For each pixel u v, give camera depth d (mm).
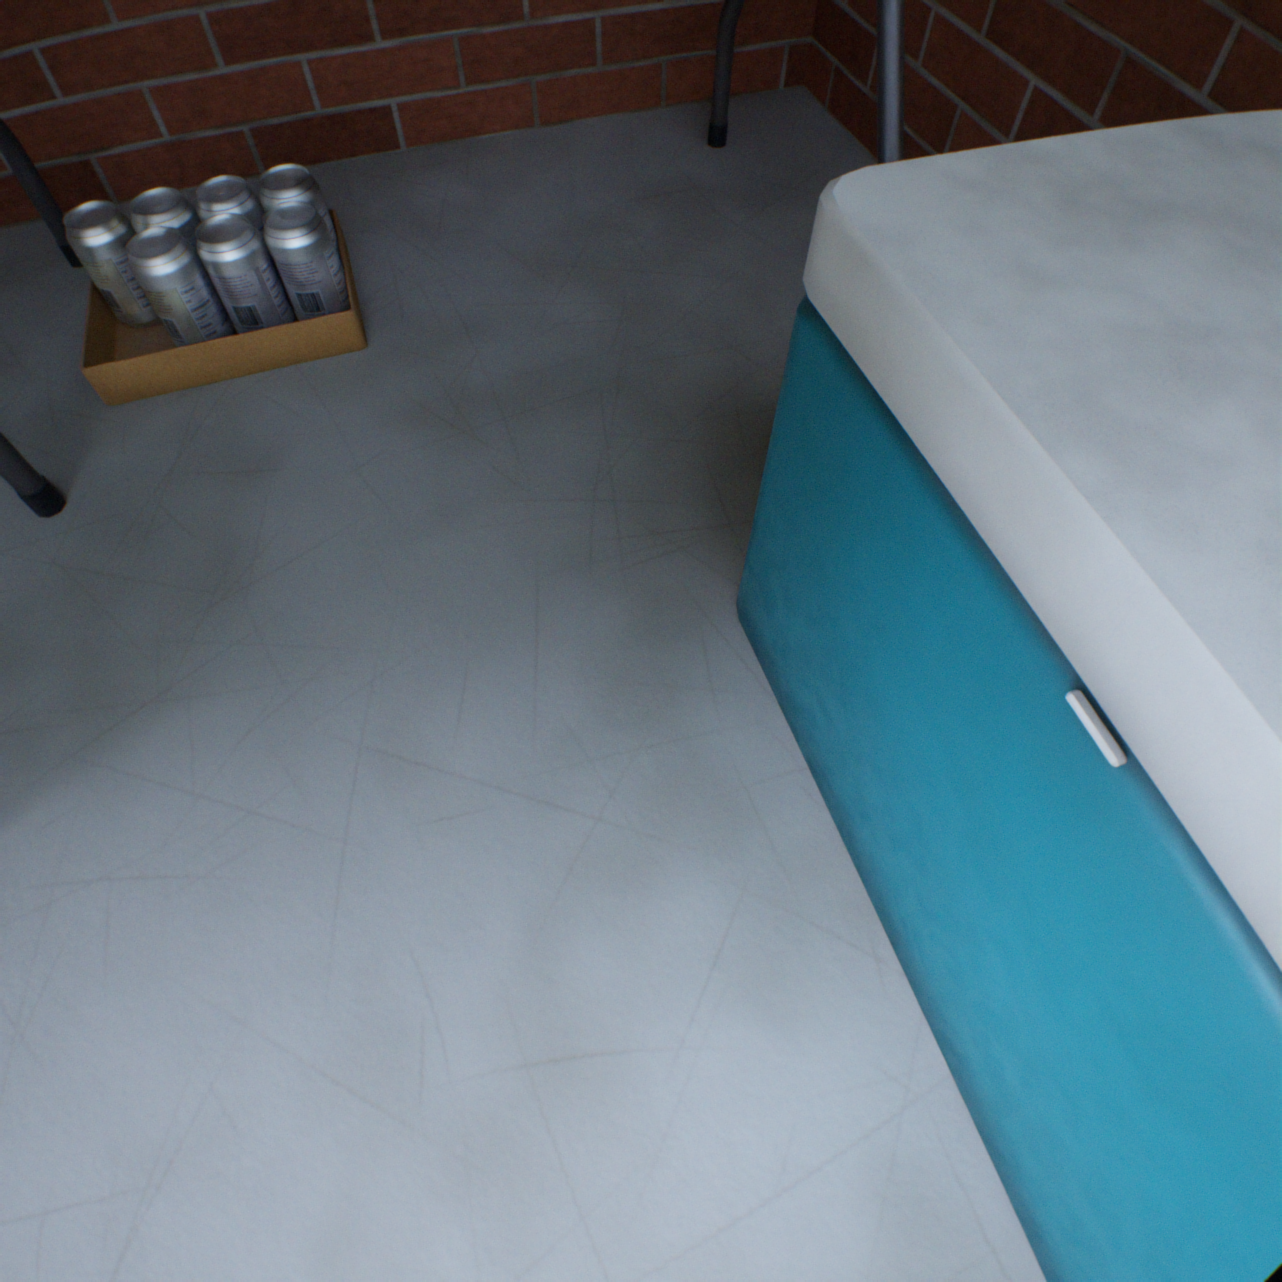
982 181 359
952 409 302
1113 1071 311
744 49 1103
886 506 371
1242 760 216
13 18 800
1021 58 775
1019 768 322
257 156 1014
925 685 380
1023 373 286
